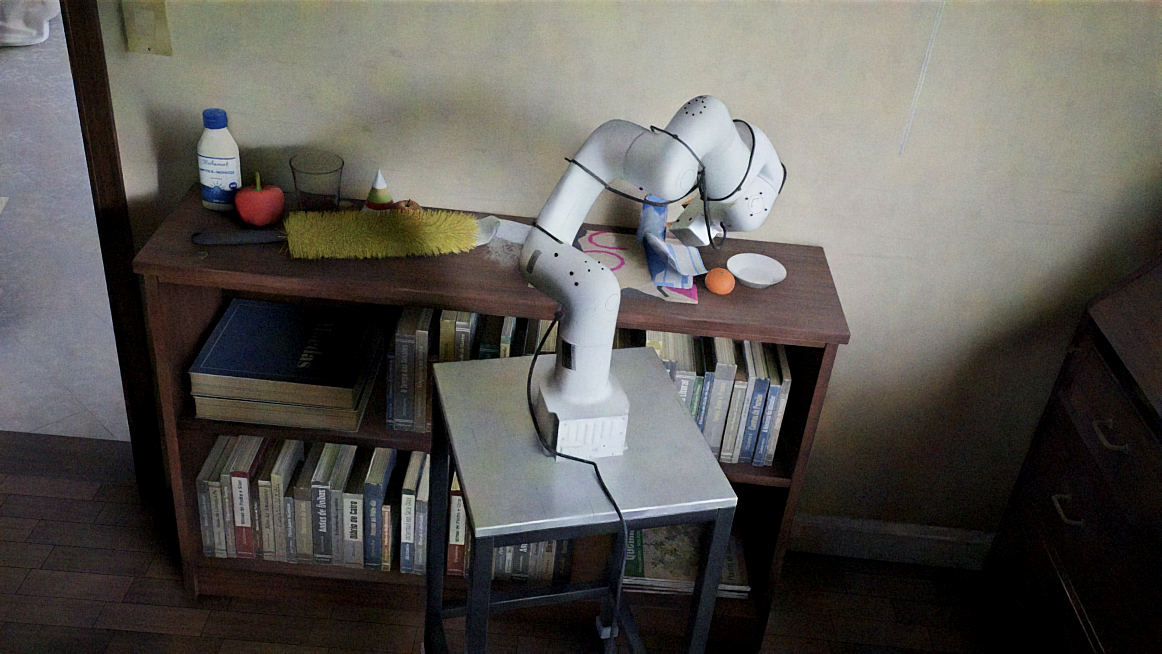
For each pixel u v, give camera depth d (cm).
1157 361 187.2
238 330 212.8
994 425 236.5
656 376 179.8
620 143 154.2
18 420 269.8
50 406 275.2
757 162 163.6
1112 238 212.2
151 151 209.9
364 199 213.5
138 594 227.6
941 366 229.1
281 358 206.3
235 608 226.6
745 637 230.3
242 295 223.1
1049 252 214.2
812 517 251.0
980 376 230.0
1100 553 195.6
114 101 204.9
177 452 207.4
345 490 217.1
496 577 227.2
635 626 205.7
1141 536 183.2
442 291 185.7
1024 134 201.8
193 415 205.6
